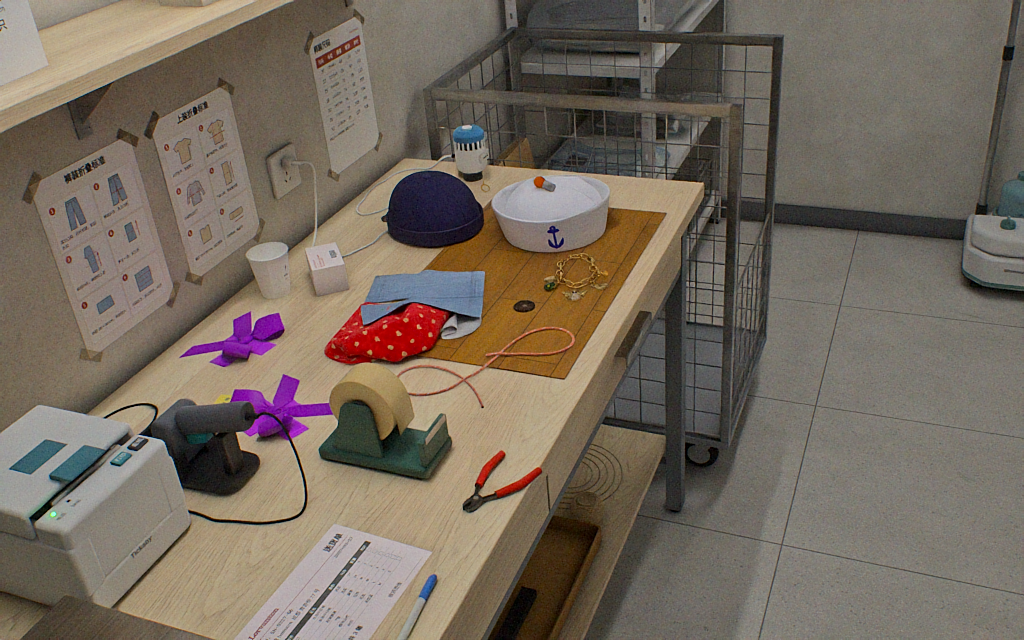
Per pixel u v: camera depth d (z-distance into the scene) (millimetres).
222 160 1815
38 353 1484
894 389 2957
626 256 1879
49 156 1457
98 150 1540
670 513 2571
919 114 3563
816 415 2878
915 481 2605
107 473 1189
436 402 1520
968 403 2873
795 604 2280
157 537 1249
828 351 3158
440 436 1380
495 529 1269
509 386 1542
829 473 2658
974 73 3428
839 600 2281
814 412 2892
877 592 2292
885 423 2822
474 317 1711
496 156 2969
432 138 2439
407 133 2446
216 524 1317
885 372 3035
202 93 1743
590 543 2183
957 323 3239
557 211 1891
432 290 1814
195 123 1735
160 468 1239
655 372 2869
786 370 3083
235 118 1835
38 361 1486
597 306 1726
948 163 3611
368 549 1255
